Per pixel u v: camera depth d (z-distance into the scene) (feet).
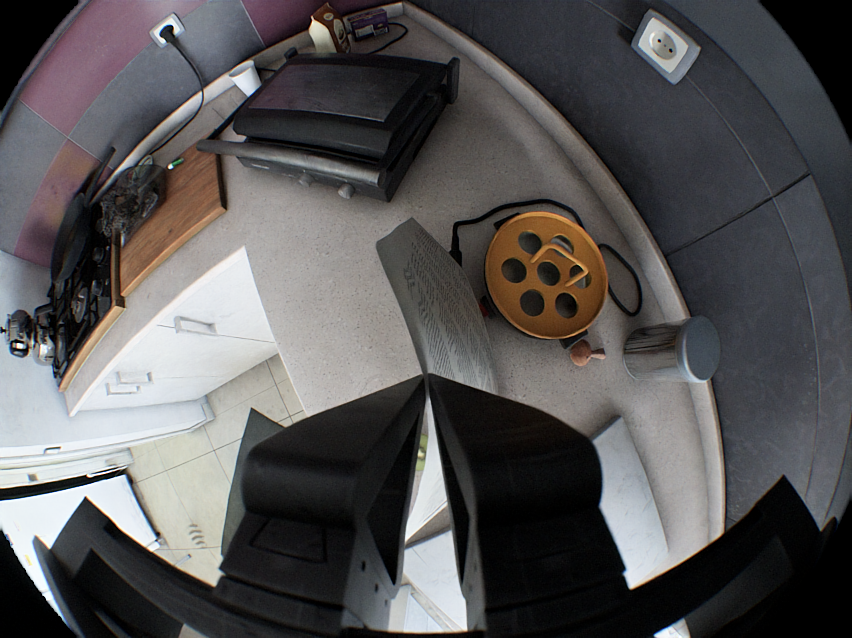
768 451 0.587
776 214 0.407
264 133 1.200
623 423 1.167
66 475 1.947
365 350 1.337
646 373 1.098
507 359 1.299
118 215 1.514
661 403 1.212
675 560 1.005
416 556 1.130
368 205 1.437
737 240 0.663
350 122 1.091
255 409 4.258
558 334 1.094
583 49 0.830
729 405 0.923
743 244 0.637
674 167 0.831
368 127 1.081
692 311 1.094
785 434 0.475
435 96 1.131
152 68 0.997
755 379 0.714
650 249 1.188
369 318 1.356
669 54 0.461
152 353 1.892
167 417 3.171
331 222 1.435
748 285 0.674
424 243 1.007
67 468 2.066
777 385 0.560
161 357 2.060
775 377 0.574
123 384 1.717
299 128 1.140
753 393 0.732
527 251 1.228
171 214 1.458
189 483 4.102
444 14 1.438
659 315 1.279
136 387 2.114
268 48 1.581
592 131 1.185
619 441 1.156
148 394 2.576
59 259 1.279
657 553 1.003
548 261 1.147
